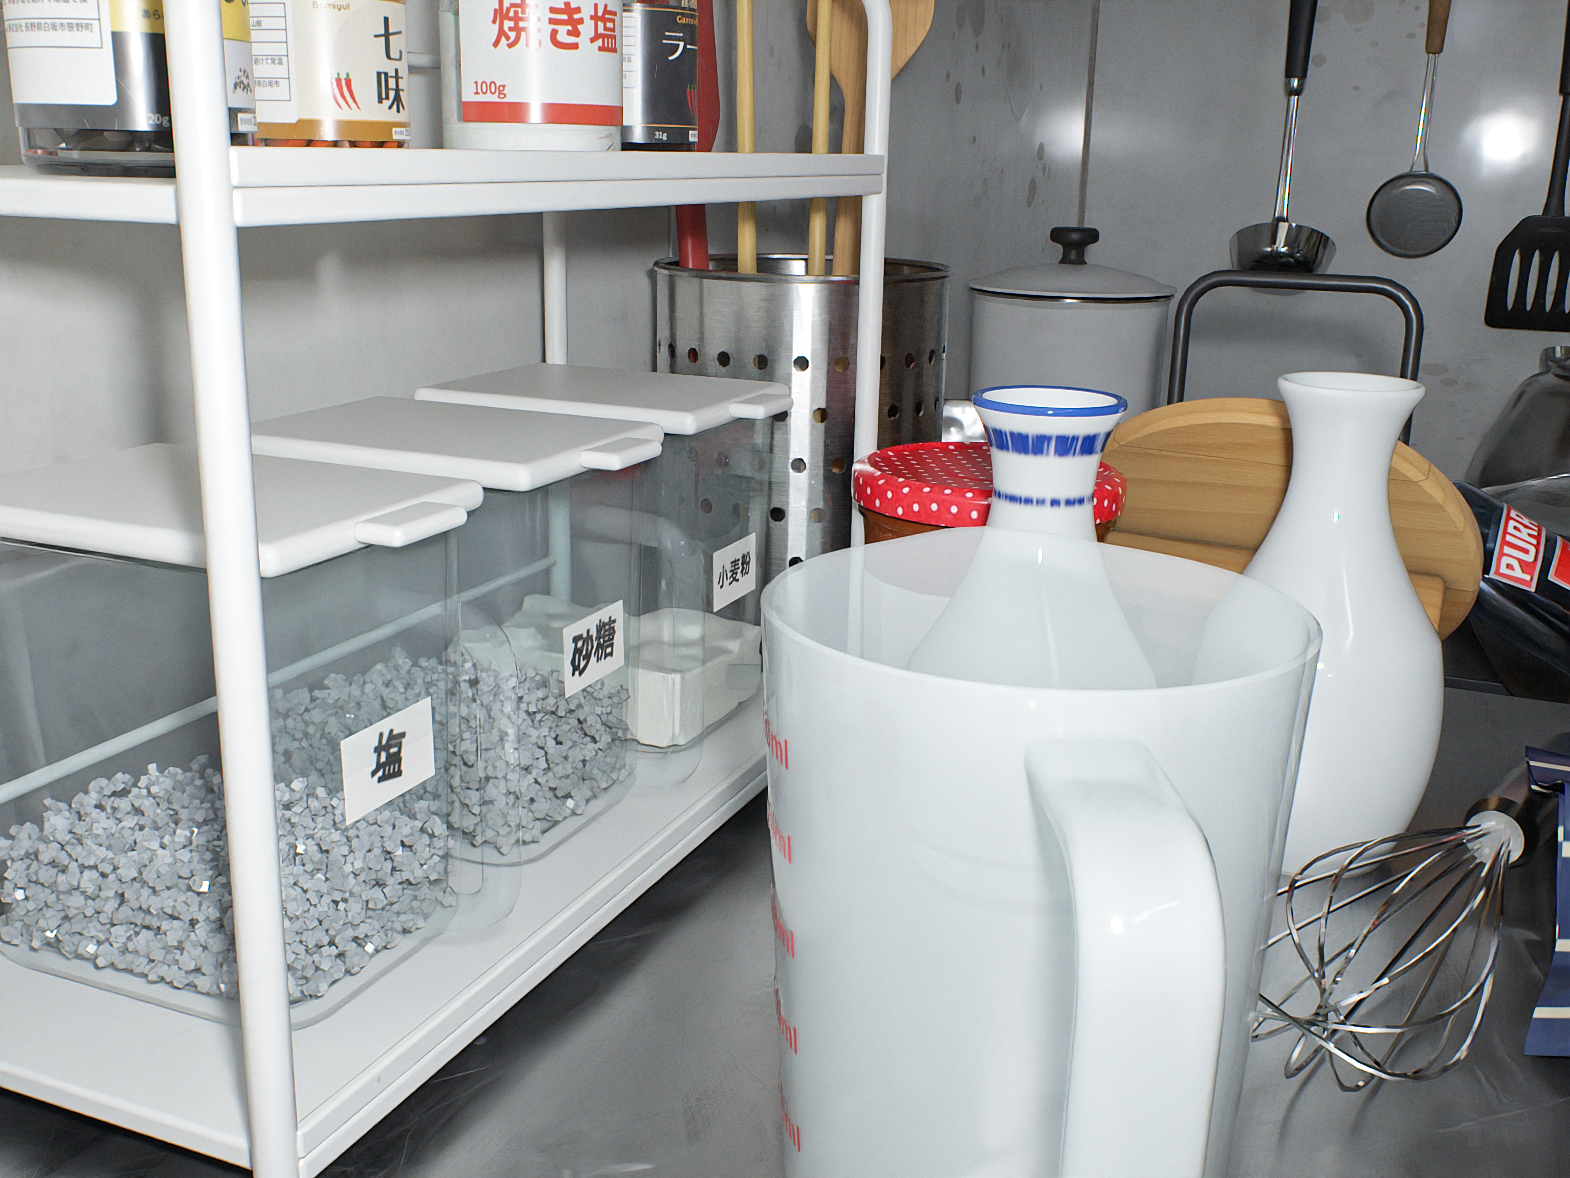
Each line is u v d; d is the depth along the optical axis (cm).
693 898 42.0
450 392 46.6
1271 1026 36.4
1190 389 138.8
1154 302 94.1
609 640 41.2
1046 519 38.4
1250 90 131.2
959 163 105.2
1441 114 126.0
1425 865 33.4
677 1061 34.5
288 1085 27.7
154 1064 31.2
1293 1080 34.3
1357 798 42.3
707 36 60.6
